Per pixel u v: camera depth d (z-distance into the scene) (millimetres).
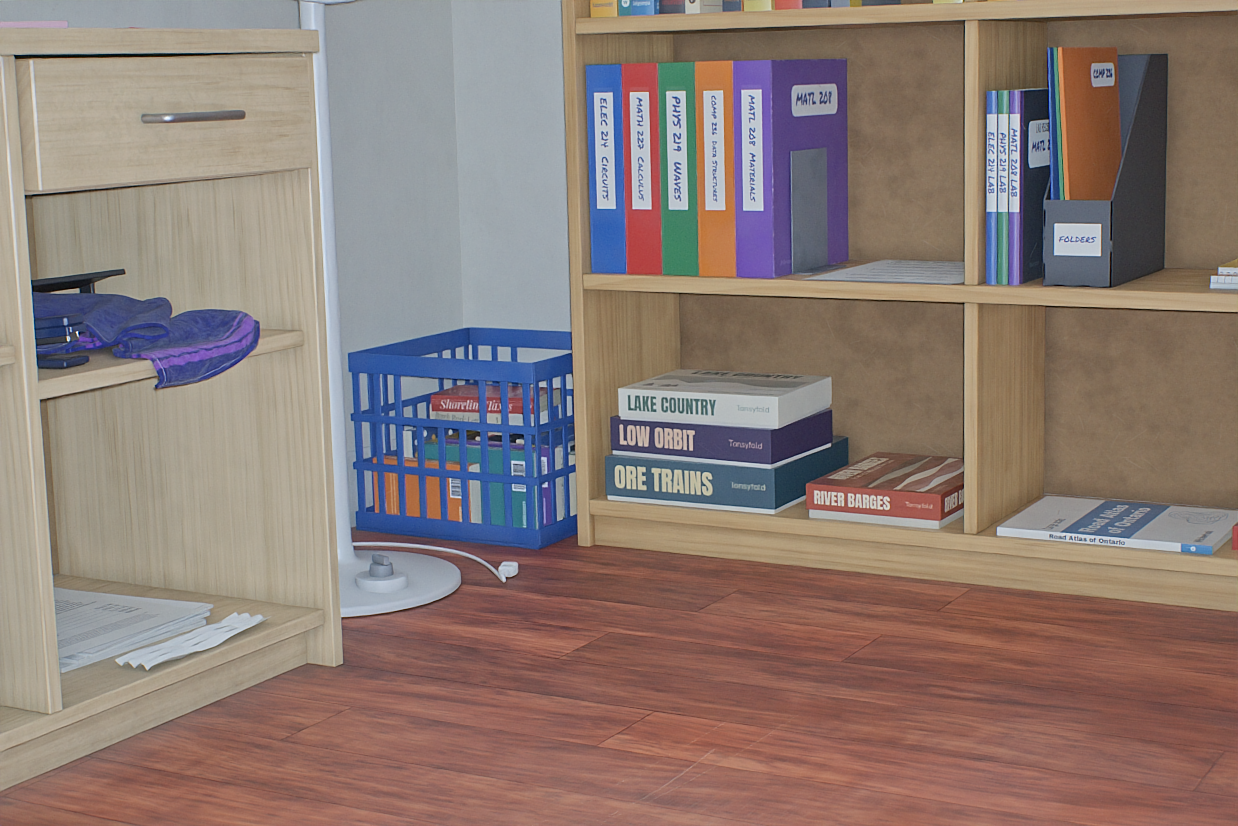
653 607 2634
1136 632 2461
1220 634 2443
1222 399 2784
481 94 3319
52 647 2013
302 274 2333
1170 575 2572
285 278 2346
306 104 2280
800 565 2829
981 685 2268
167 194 2413
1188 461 2820
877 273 2797
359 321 3156
